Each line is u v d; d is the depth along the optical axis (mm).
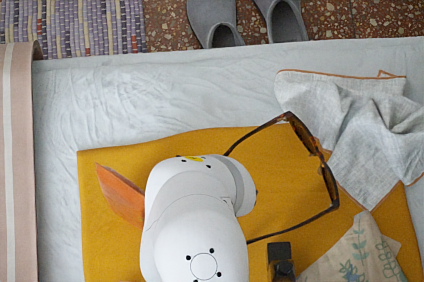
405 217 1311
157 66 1403
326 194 1323
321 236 1304
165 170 1024
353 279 1266
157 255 823
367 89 1378
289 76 1386
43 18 1982
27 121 1338
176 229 811
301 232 1306
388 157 1315
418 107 1328
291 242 1301
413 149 1308
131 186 1137
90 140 1353
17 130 1334
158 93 1380
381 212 1313
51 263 1299
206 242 802
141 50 1952
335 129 1323
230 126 1362
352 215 1313
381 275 1264
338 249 1292
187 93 1380
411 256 1293
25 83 1346
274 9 1981
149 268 942
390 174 1330
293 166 1335
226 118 1366
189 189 903
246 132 1351
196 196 874
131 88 1382
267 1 1927
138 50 1952
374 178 1326
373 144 1338
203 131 1352
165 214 858
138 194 1128
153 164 1336
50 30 1973
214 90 1384
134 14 1978
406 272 1286
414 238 1301
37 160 1342
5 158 1321
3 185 1310
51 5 1992
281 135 1350
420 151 1323
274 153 1341
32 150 1327
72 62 1416
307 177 1331
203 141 1347
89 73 1394
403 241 1300
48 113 1367
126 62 1416
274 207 1317
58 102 1374
